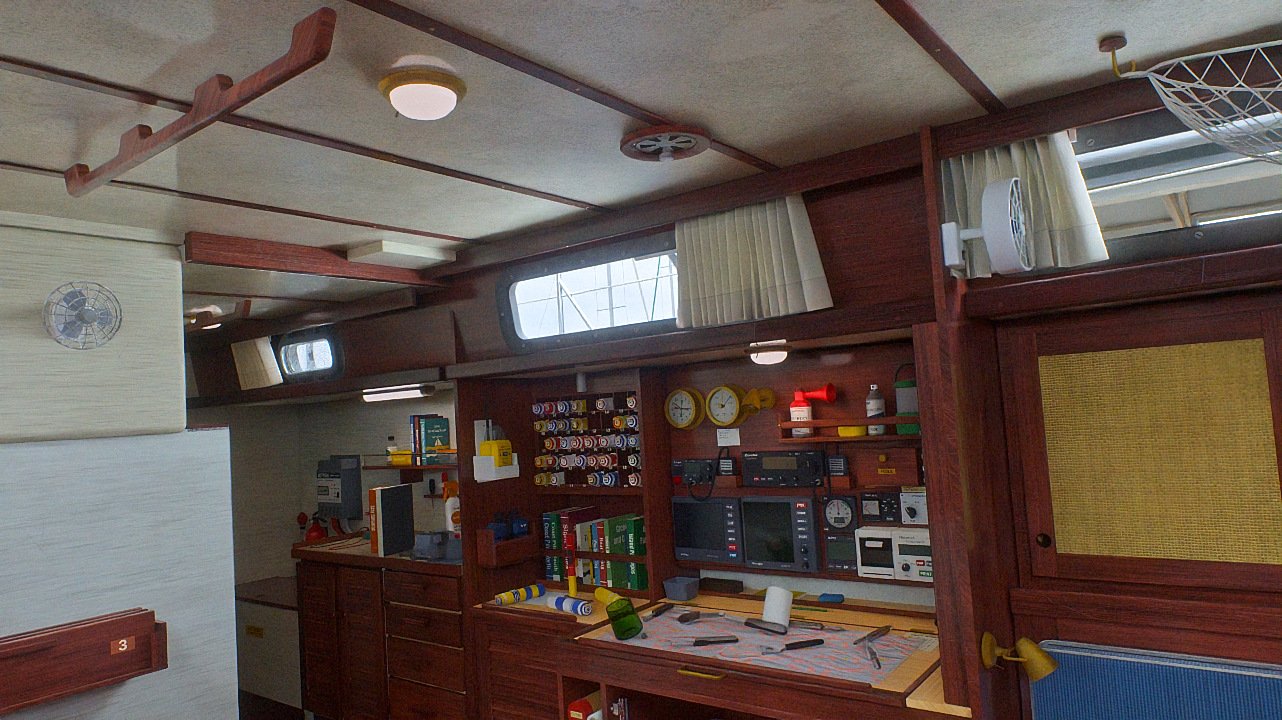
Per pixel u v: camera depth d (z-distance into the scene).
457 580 2.808
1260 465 1.620
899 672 1.848
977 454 1.720
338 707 3.234
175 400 2.080
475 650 2.771
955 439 1.615
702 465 2.708
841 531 2.415
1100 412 1.792
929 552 2.201
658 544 2.708
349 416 4.103
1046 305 1.633
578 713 2.265
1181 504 1.700
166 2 0.999
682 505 2.747
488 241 2.476
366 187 1.831
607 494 2.864
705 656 2.054
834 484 2.395
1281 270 1.405
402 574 2.990
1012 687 1.776
